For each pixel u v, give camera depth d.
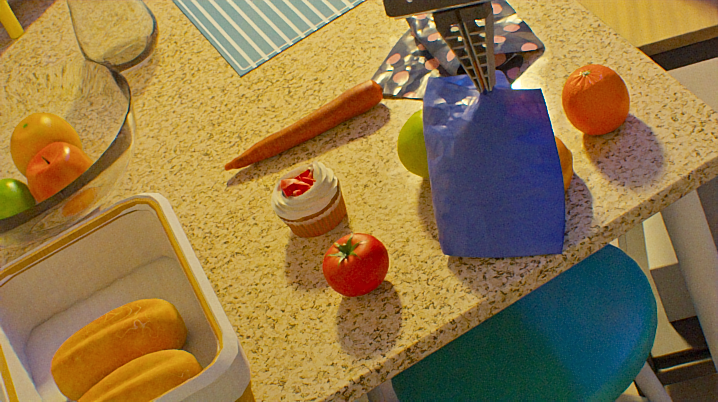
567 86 1.554
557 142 1.533
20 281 1.642
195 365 1.479
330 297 1.546
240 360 1.434
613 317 1.828
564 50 1.688
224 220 1.687
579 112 1.546
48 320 1.667
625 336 1.809
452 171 1.507
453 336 1.474
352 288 1.504
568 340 1.826
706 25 1.842
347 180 1.662
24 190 1.784
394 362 1.463
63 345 1.550
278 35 1.896
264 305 1.571
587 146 1.569
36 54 2.071
